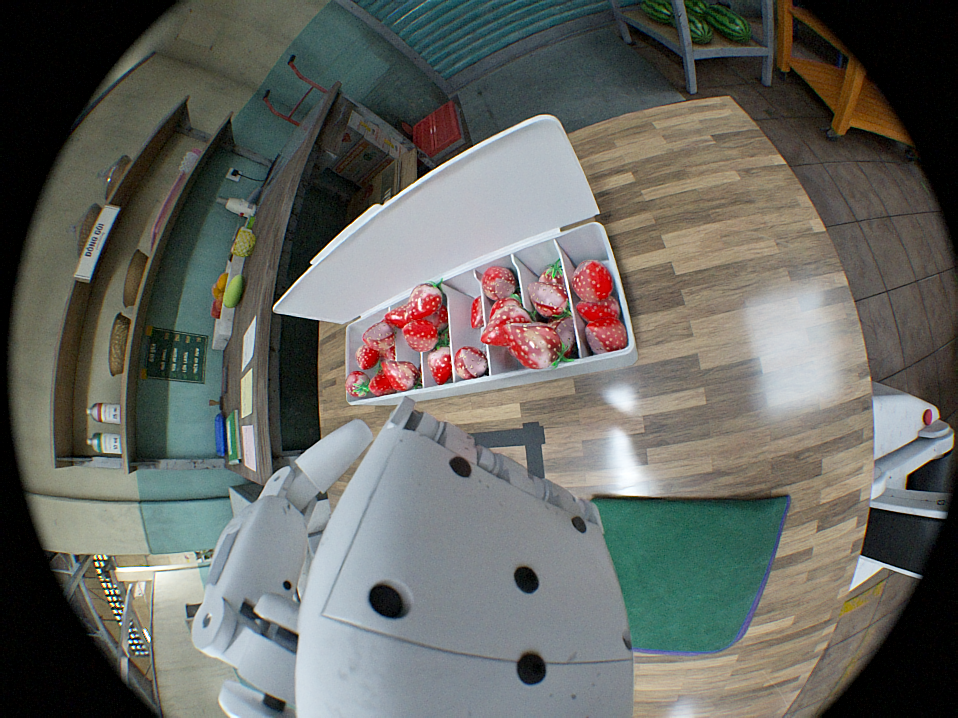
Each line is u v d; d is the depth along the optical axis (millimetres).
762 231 170
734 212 186
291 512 62
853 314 113
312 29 669
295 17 520
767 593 127
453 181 148
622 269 247
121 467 385
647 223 235
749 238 179
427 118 1564
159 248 536
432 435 76
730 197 186
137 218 477
